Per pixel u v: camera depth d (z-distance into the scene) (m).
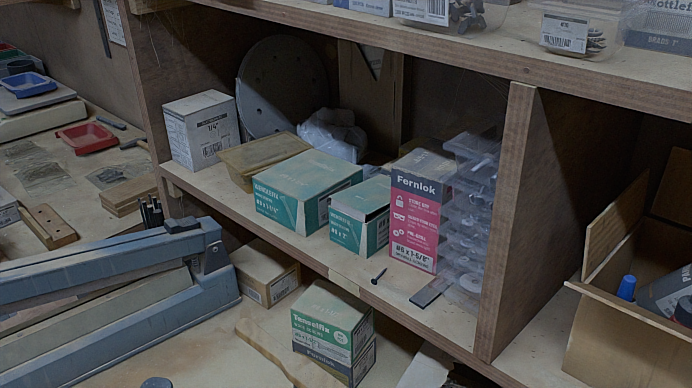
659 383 0.436
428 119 0.814
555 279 0.569
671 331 0.349
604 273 0.484
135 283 0.834
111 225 1.148
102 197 1.185
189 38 0.825
